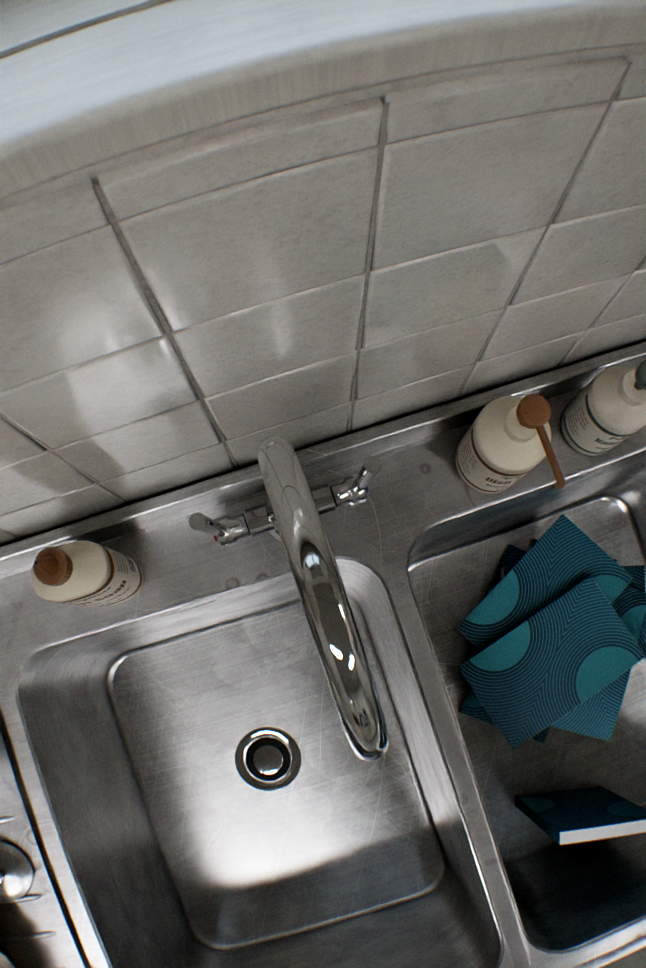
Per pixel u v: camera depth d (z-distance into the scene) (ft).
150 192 0.837
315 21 0.560
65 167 0.590
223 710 3.114
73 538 2.179
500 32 0.575
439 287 1.395
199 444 1.886
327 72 0.578
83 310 1.053
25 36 0.570
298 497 1.221
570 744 3.030
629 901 2.163
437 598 3.201
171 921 2.706
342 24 0.558
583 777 2.992
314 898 2.907
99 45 0.562
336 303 1.328
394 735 3.070
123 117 0.556
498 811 2.974
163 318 1.180
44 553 1.787
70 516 2.151
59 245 0.880
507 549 3.142
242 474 2.195
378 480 2.383
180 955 2.619
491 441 2.008
